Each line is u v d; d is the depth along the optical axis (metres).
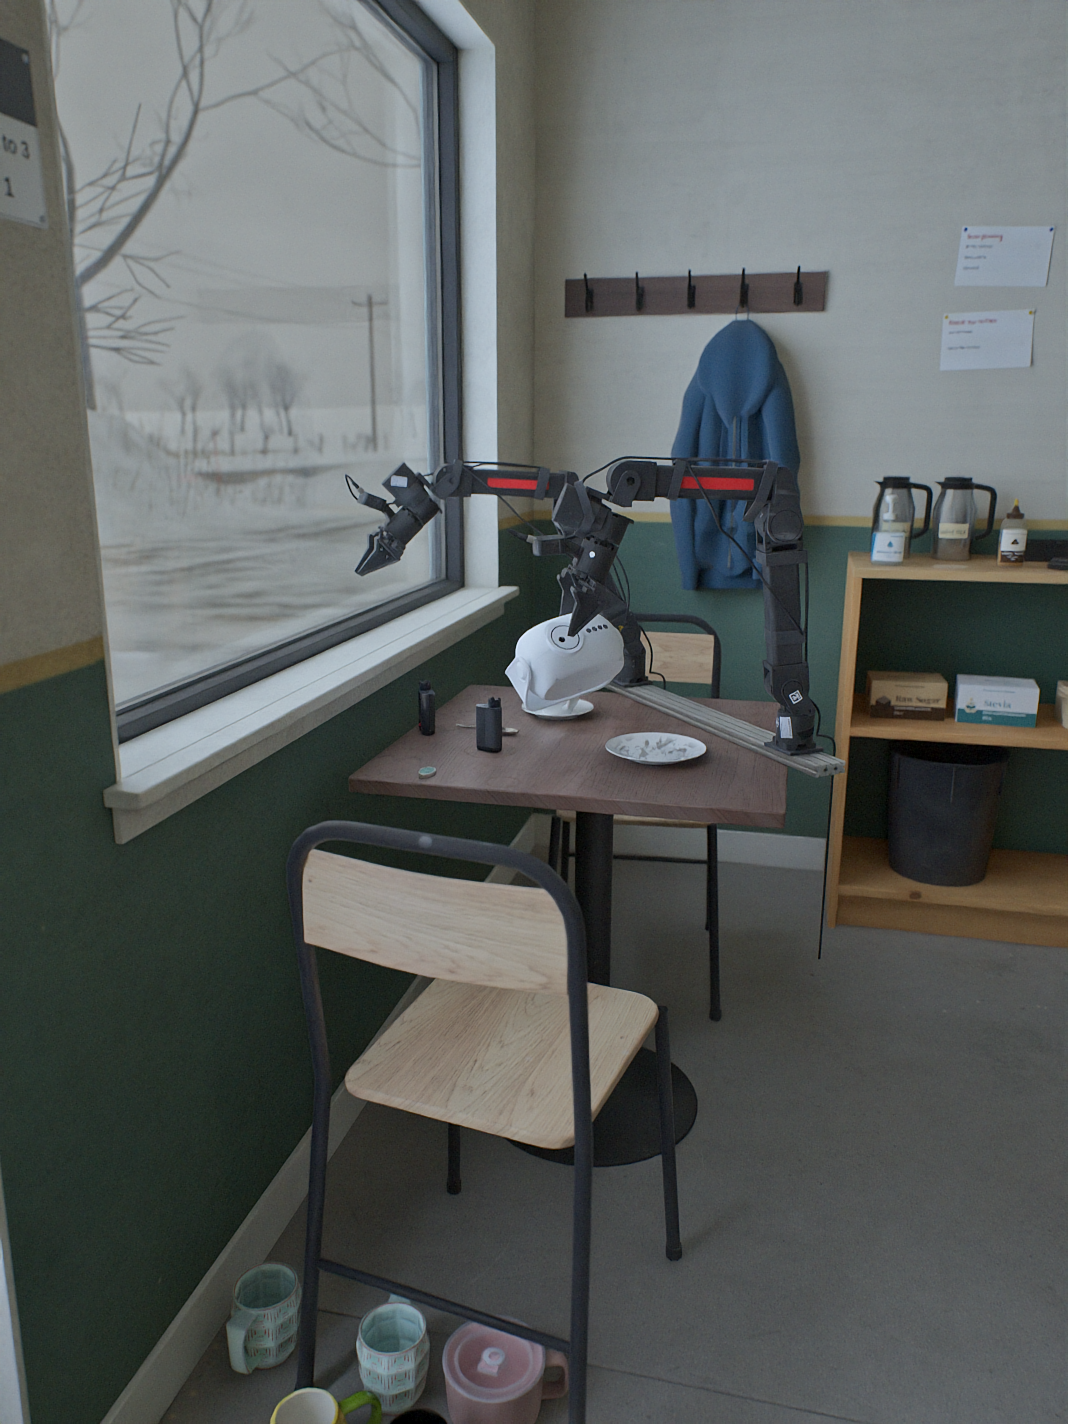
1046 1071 2.254
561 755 1.855
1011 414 2.863
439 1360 1.552
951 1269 1.724
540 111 2.962
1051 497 2.887
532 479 2.131
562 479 2.142
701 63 2.842
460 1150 1.869
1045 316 2.792
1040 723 2.800
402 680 2.218
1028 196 2.739
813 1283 1.693
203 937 1.508
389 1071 1.442
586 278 2.958
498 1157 1.979
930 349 2.872
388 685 2.143
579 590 1.664
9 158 1.061
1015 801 3.081
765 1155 1.987
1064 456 2.857
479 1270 1.715
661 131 2.902
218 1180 1.595
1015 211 2.753
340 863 1.274
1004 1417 1.471
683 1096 2.143
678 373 3.036
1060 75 2.665
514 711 2.144
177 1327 1.486
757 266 2.924
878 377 2.917
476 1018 1.571
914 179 2.789
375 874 1.250
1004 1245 1.775
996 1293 1.678
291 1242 1.774
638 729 2.017
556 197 3.003
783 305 2.914
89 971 1.262
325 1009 1.938
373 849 2.118
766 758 1.841
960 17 2.686
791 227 2.882
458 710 2.151
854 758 3.160
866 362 2.916
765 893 3.106
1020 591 2.948
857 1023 2.429
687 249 2.955
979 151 2.742
